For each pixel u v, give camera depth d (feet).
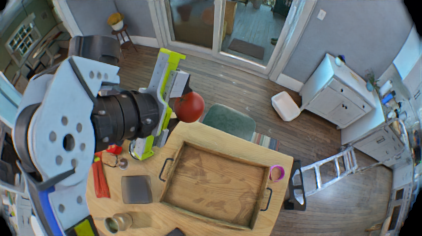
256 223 1.392
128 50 7.444
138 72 6.502
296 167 3.213
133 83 6.173
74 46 0.259
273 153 1.837
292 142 4.898
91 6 3.949
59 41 7.719
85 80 0.245
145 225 1.357
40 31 5.774
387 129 2.169
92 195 1.454
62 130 0.175
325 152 4.616
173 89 0.630
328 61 3.525
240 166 1.745
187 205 1.509
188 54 7.055
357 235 2.001
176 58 0.579
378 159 3.526
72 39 0.254
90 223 0.186
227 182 1.651
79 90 0.227
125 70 6.611
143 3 4.976
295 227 3.316
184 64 6.695
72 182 0.176
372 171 3.682
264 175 1.667
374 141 3.085
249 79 6.296
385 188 2.667
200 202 1.531
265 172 1.675
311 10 2.806
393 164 2.583
